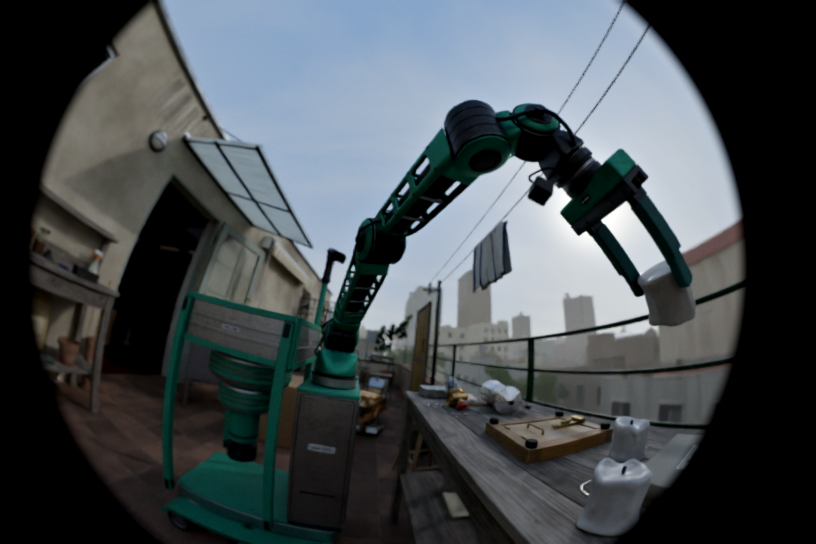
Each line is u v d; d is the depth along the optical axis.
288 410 1.341
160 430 0.748
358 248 0.497
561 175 0.203
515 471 0.233
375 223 0.458
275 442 0.472
